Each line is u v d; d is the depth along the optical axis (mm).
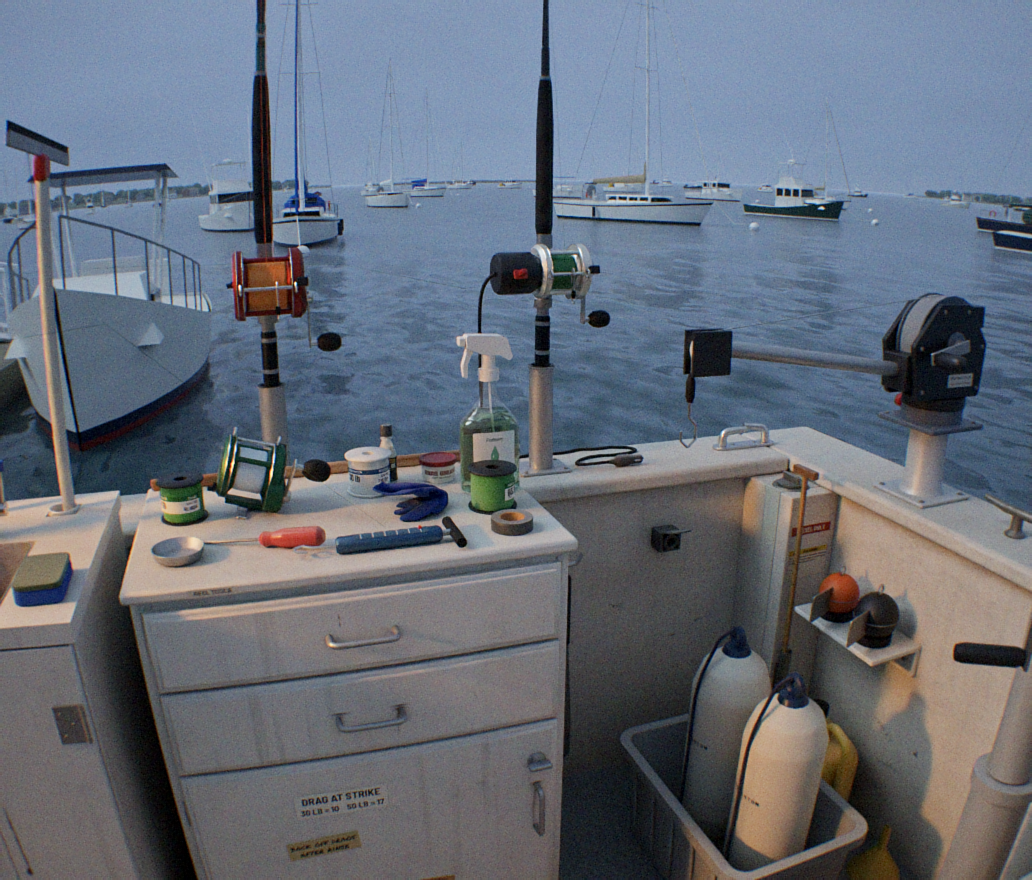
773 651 1786
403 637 1153
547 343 1670
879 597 1496
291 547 1175
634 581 1823
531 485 1657
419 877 1285
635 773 1618
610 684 1882
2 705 900
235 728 1105
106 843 994
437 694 1196
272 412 1522
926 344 1425
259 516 1294
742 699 1479
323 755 1168
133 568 1087
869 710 1654
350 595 1115
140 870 1044
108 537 1227
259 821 1158
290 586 1084
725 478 1796
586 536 1751
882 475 1696
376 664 1156
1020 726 1012
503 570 1184
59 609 936
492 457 1374
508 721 1251
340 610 1110
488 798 1282
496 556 1172
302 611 1093
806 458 1822
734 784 1533
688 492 1808
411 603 1143
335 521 1277
